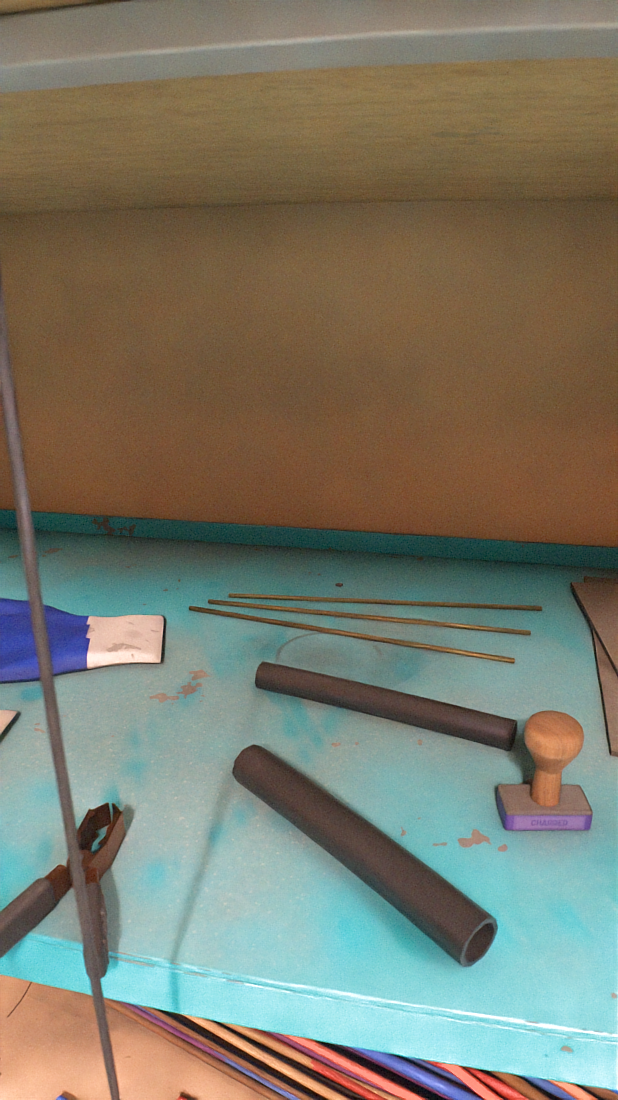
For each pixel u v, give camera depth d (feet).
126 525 2.460
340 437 2.231
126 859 1.108
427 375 2.117
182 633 1.810
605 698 1.495
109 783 1.276
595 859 1.098
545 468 2.139
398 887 0.986
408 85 0.726
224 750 1.366
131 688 1.571
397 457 2.217
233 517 2.393
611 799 1.226
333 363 2.160
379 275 2.050
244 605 1.941
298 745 1.380
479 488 2.199
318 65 0.522
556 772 1.133
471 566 2.207
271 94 0.763
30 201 1.818
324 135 1.001
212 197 1.825
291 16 0.462
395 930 0.984
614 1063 0.848
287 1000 0.919
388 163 1.266
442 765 1.320
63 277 2.233
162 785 1.272
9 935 0.939
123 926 0.990
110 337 2.269
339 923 0.996
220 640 1.775
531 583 2.084
